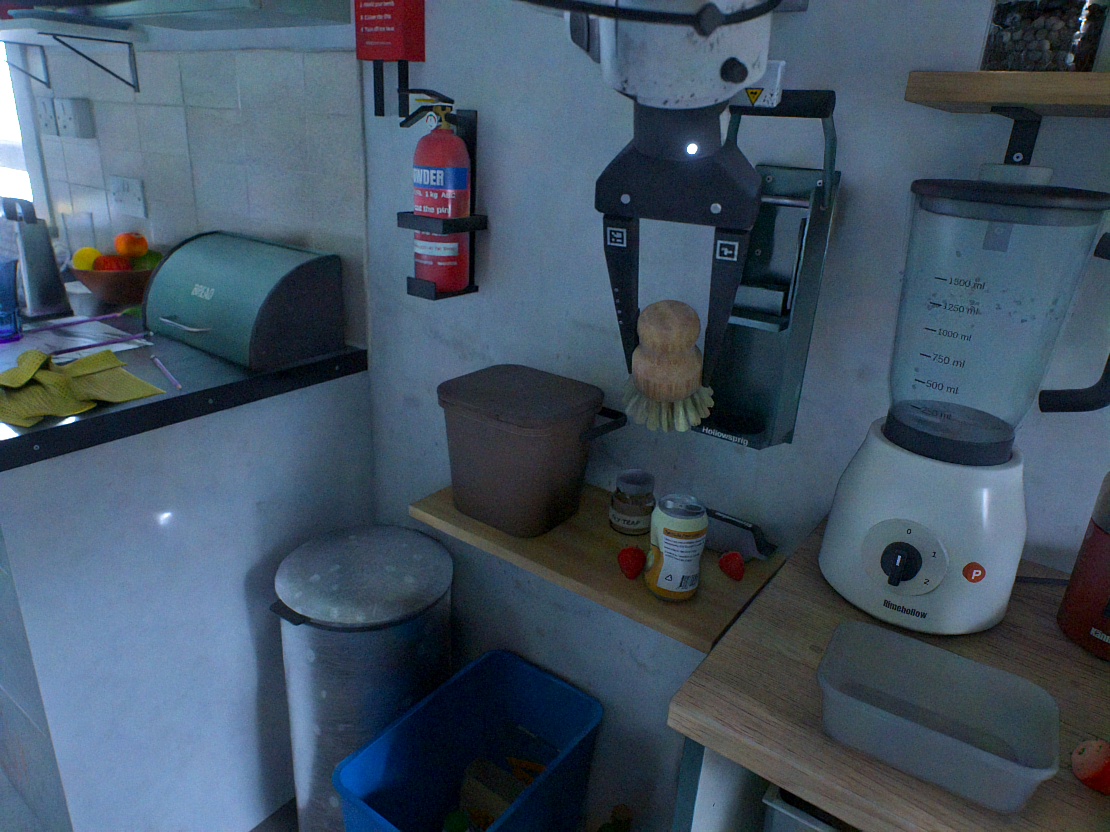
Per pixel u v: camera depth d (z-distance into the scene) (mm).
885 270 827
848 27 787
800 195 854
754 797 847
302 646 1169
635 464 1097
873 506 669
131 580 1122
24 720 1161
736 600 885
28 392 1084
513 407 936
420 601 1178
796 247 872
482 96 1090
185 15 1209
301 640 1166
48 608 1034
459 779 1334
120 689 1153
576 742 1148
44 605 1028
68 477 1011
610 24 372
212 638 1267
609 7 315
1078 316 733
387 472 1454
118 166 1753
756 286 854
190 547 1189
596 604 1215
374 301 1348
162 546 1150
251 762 1410
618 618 1194
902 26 758
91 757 1142
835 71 805
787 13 819
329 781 1250
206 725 1303
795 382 889
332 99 1267
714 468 1020
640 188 440
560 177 1047
